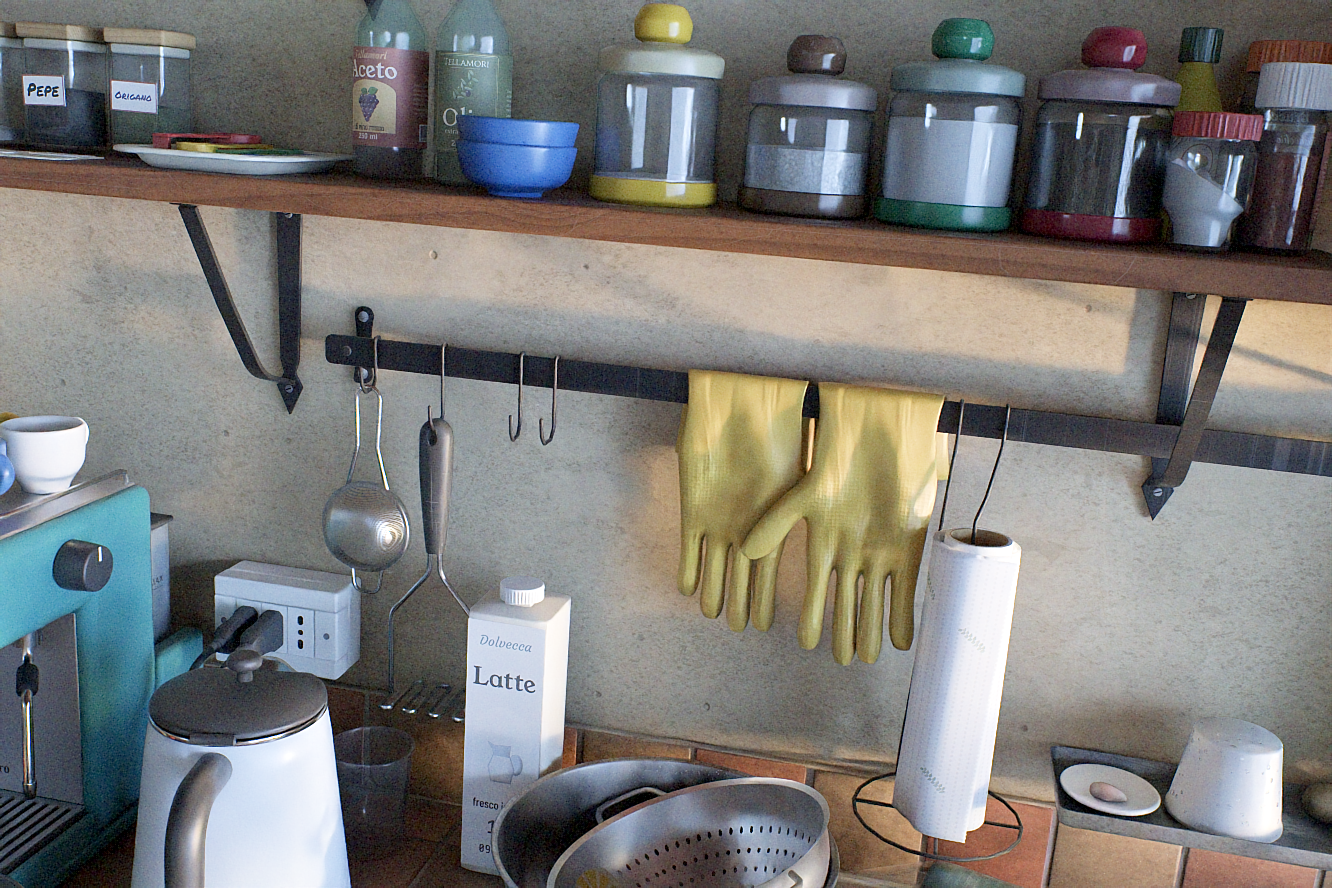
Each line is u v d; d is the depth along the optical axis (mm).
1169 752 1041
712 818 1046
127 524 1038
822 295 1021
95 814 1049
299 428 1152
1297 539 983
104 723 1039
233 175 902
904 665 1075
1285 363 957
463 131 869
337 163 1088
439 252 1085
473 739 1056
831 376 1035
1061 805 987
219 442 1173
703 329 1049
